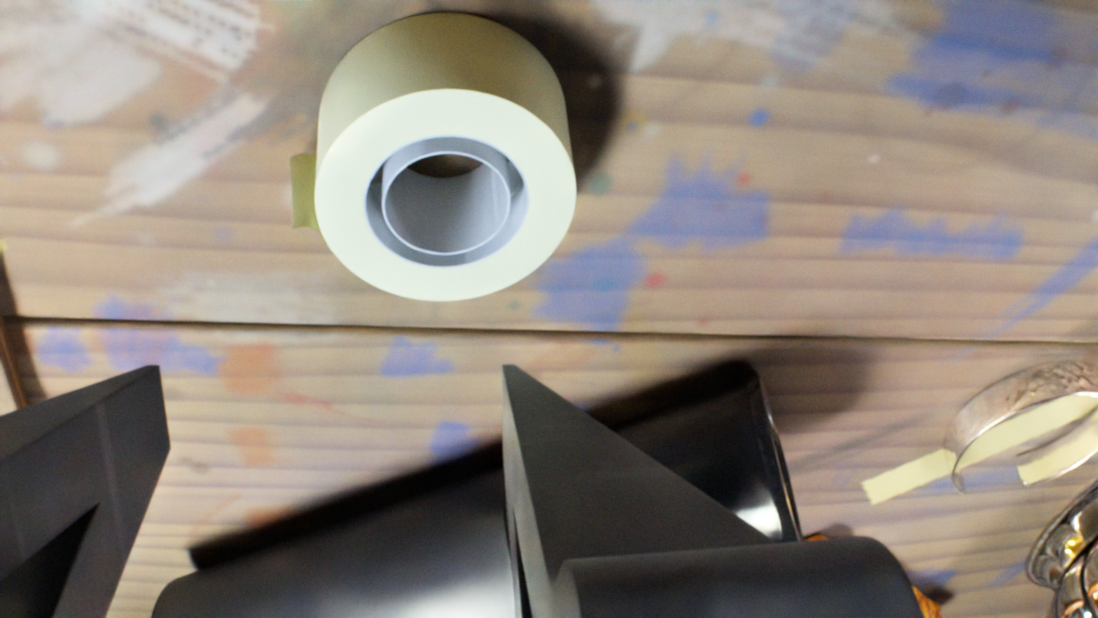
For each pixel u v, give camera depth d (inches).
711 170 9.37
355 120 7.43
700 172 9.38
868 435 13.32
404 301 10.21
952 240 10.54
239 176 8.72
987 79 8.91
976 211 10.24
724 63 8.46
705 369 11.72
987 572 17.49
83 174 8.46
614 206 9.57
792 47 8.42
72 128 8.08
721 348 11.46
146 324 10.08
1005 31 8.52
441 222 8.76
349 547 12.07
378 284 8.77
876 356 11.97
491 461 12.63
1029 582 18.18
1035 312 11.72
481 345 10.89
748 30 8.24
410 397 11.43
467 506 11.71
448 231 8.71
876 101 8.97
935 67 8.74
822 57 8.53
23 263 9.13
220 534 13.22
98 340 10.07
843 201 9.90
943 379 12.54
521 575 4.08
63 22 7.34
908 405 12.89
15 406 10.13
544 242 8.64
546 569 2.83
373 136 7.56
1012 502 15.50
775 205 9.82
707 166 9.33
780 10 8.12
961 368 12.41
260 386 10.96
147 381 4.70
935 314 11.49
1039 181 10.01
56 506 3.92
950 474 13.60
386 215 8.19
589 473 3.51
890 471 14.16
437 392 11.42
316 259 9.61
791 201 9.81
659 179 9.38
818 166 9.50
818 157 9.41
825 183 9.68
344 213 8.10
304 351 10.60
